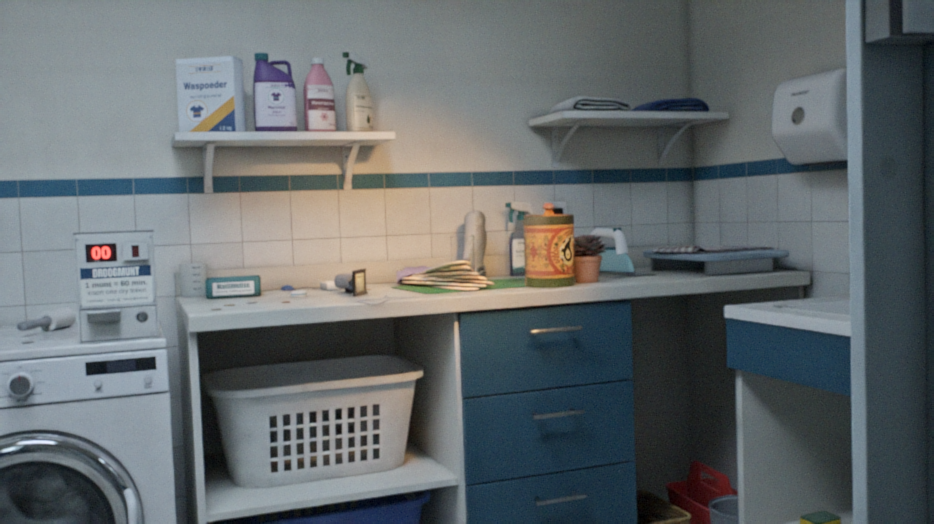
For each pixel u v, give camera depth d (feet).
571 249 8.118
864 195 1.695
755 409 7.648
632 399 8.222
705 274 8.813
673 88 10.583
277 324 7.019
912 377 1.751
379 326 9.380
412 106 9.462
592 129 10.223
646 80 10.450
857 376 1.732
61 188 8.292
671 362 10.662
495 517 7.778
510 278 9.255
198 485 6.945
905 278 1.736
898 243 1.727
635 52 10.386
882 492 1.734
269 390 7.438
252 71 8.869
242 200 8.872
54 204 8.276
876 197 1.704
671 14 10.539
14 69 8.127
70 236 8.333
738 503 7.710
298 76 9.030
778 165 9.279
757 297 9.518
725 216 10.148
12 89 8.127
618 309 8.137
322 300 7.629
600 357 8.089
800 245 9.036
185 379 7.706
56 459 6.377
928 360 1.761
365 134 8.557
